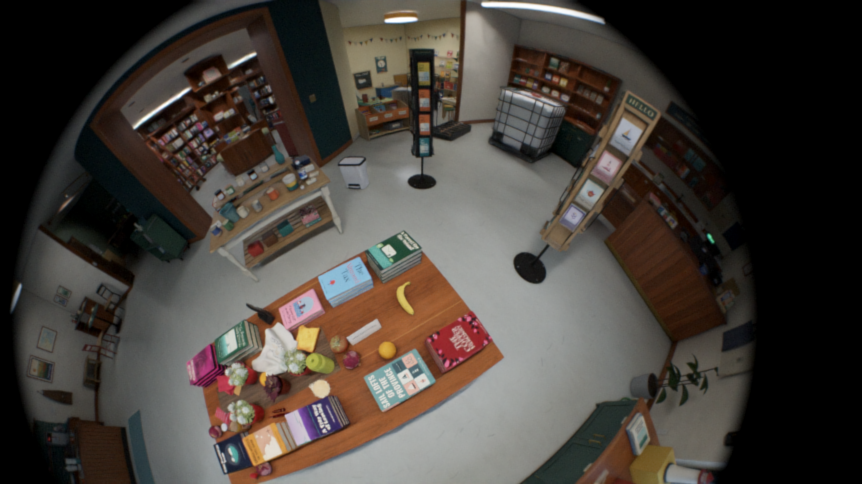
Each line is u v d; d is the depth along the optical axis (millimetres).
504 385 1458
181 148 3290
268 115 4305
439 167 2598
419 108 1449
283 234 2009
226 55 1433
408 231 2132
